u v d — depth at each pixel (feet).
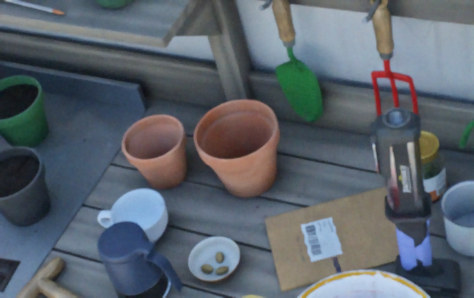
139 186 5.472
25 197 5.203
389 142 3.833
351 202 5.035
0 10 5.000
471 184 4.654
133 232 4.652
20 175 5.343
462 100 4.988
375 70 5.099
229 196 5.269
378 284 4.443
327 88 5.217
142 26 4.644
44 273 5.062
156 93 5.931
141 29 4.629
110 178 5.567
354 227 4.917
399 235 4.313
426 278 4.493
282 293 4.747
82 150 5.775
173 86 5.801
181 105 5.874
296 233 4.970
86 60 5.993
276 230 5.012
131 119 5.874
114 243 4.629
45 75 6.092
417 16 4.526
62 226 5.377
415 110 4.941
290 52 4.929
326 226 4.959
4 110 5.768
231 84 5.435
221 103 5.720
